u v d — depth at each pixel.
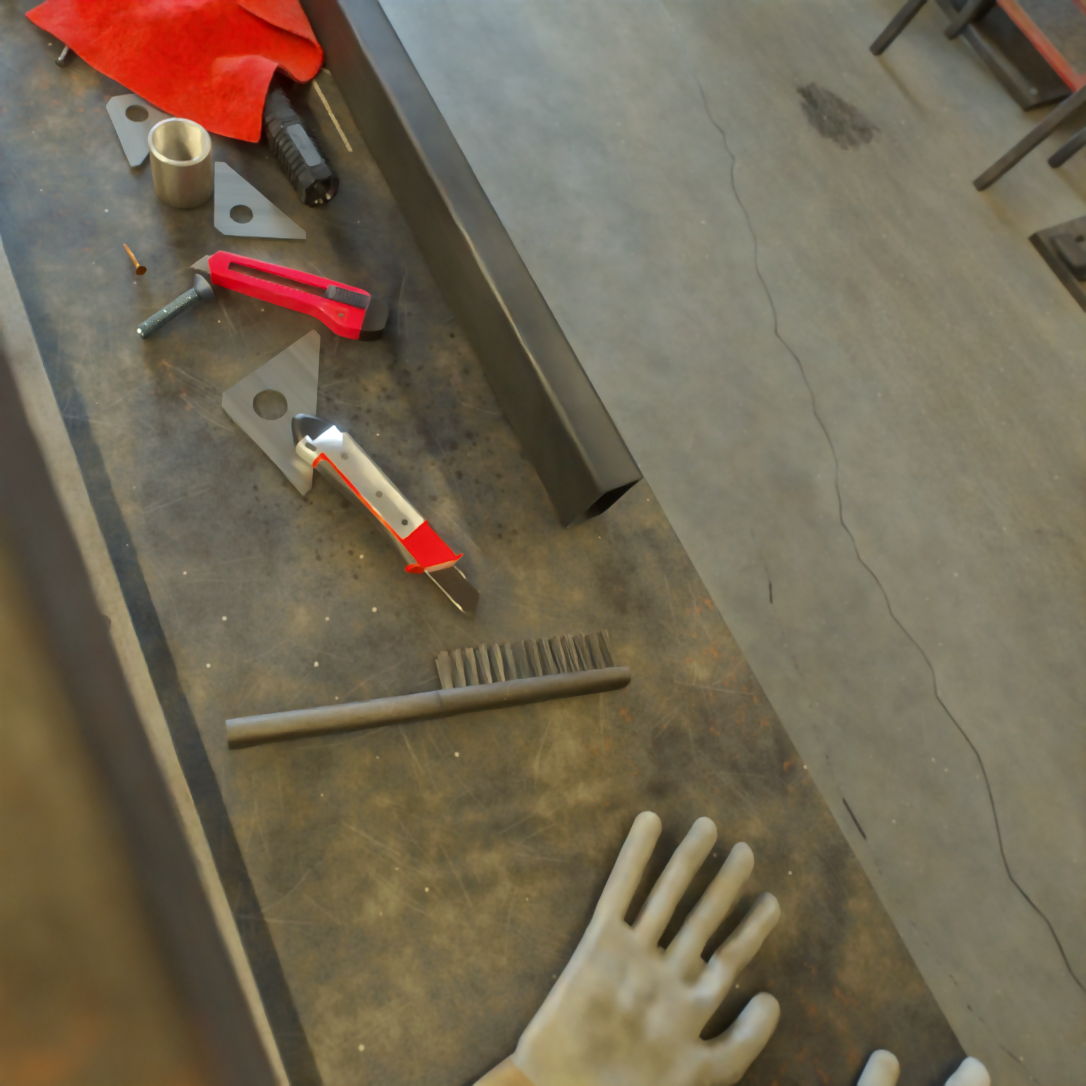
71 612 0.119
